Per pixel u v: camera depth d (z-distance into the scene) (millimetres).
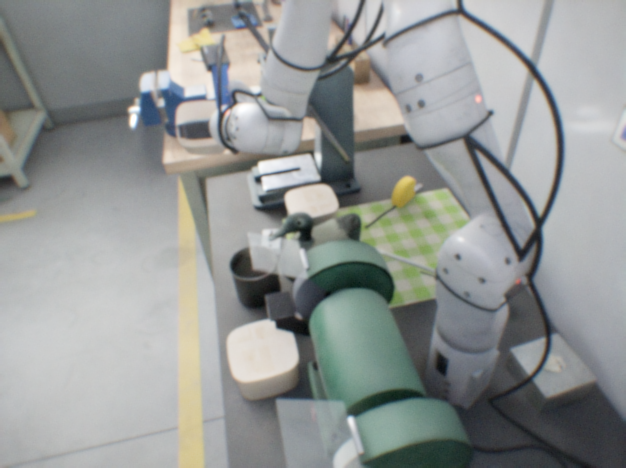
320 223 1020
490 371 707
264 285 861
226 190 1195
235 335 780
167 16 2966
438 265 590
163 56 3120
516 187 481
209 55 791
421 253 983
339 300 651
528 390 721
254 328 789
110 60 3061
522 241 539
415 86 491
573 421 699
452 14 483
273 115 655
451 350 647
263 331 783
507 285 531
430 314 865
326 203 1030
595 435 681
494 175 534
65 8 2808
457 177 562
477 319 577
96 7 2843
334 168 1140
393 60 503
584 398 725
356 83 1568
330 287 700
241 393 760
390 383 551
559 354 731
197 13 2281
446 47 474
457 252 540
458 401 723
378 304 655
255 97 657
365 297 655
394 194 1080
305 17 522
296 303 727
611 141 671
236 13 2243
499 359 786
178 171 1299
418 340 824
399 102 519
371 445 482
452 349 645
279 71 581
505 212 554
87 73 3081
